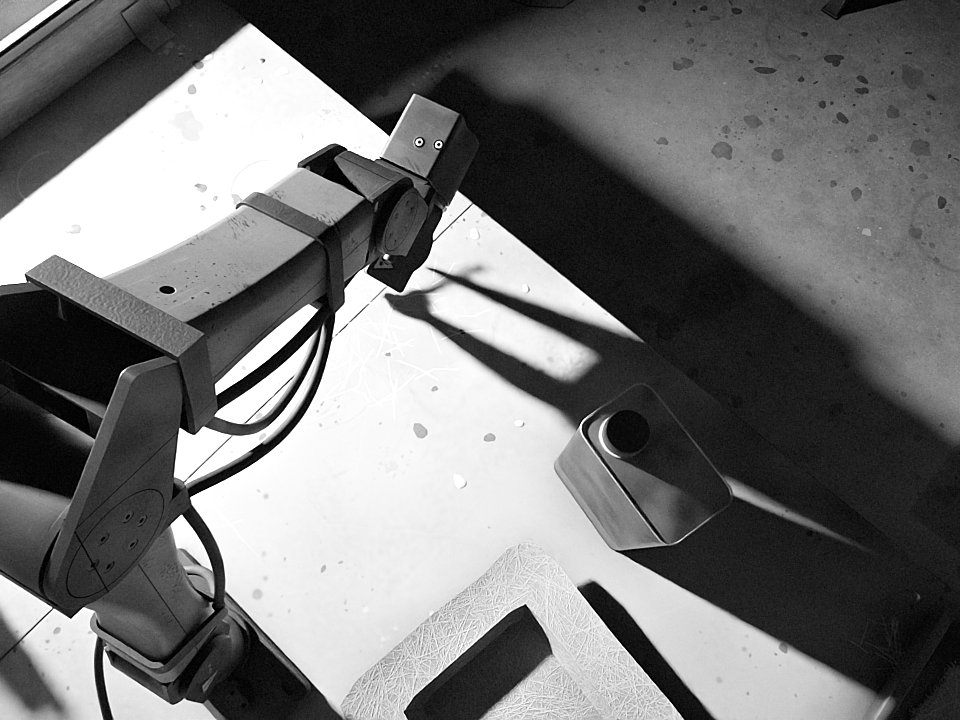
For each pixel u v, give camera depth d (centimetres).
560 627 59.2
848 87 181.7
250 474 66.3
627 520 50.7
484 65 184.6
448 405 68.3
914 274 164.9
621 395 48.9
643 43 186.5
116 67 81.3
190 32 82.8
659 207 170.9
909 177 173.1
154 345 27.0
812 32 187.3
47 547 26.4
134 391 25.3
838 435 152.9
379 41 187.3
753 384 156.6
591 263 166.3
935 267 165.4
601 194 172.2
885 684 59.7
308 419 68.0
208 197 75.8
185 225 74.7
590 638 58.9
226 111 79.3
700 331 160.7
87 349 28.1
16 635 62.0
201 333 27.7
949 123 178.0
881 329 160.6
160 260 32.0
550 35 187.6
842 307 162.3
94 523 27.1
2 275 73.0
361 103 181.1
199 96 80.0
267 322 34.2
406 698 57.6
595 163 175.0
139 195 75.9
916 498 148.5
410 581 63.2
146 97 80.0
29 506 26.8
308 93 80.0
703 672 60.7
